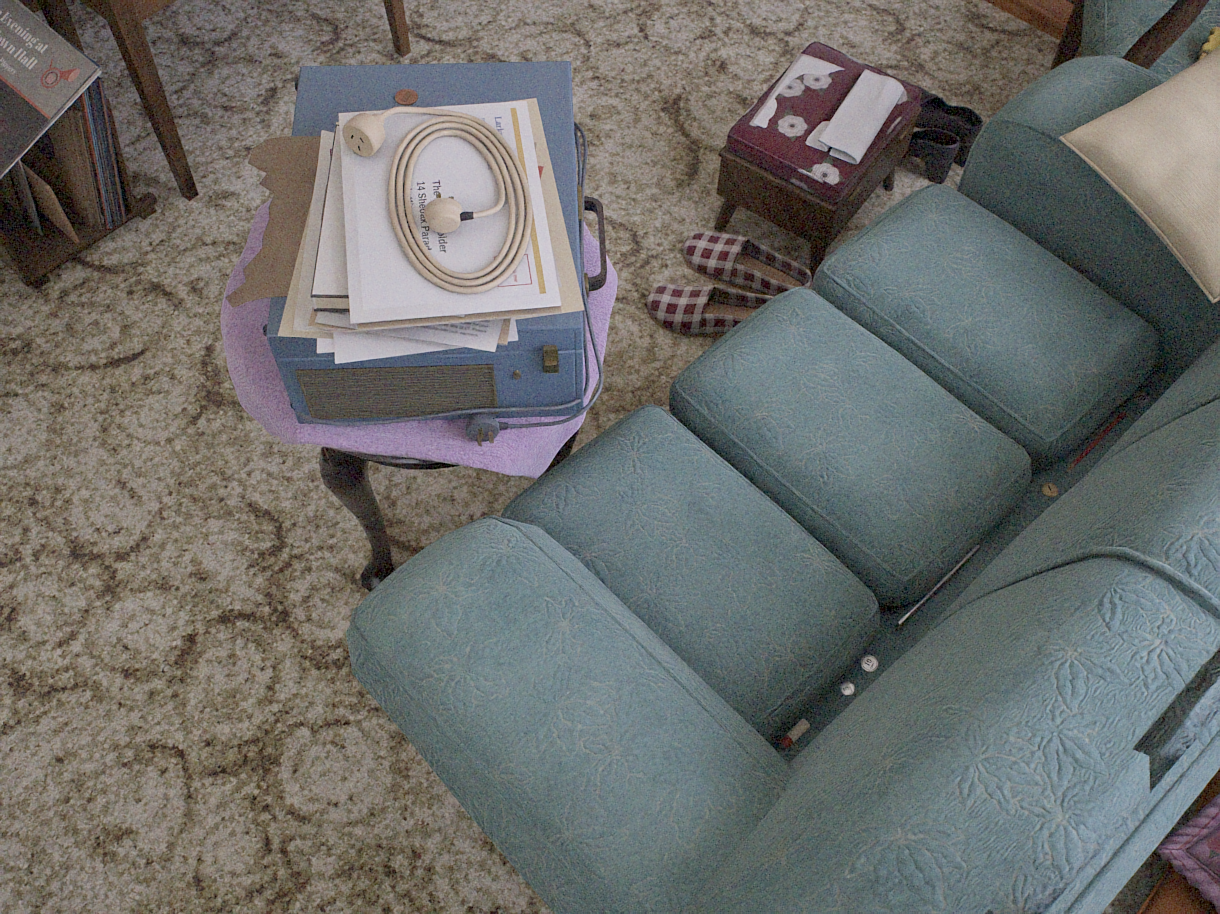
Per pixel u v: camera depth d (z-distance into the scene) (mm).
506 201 1420
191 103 2606
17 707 1889
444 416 1543
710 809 1241
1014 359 1764
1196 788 1091
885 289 1845
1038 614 1181
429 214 1366
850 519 1636
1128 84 1824
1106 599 1158
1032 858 1028
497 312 1349
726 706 1371
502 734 1290
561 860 1246
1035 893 1016
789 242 2420
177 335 2276
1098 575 1190
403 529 2064
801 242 2420
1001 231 1896
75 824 1795
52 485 2100
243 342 1637
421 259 1360
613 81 2661
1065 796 1049
